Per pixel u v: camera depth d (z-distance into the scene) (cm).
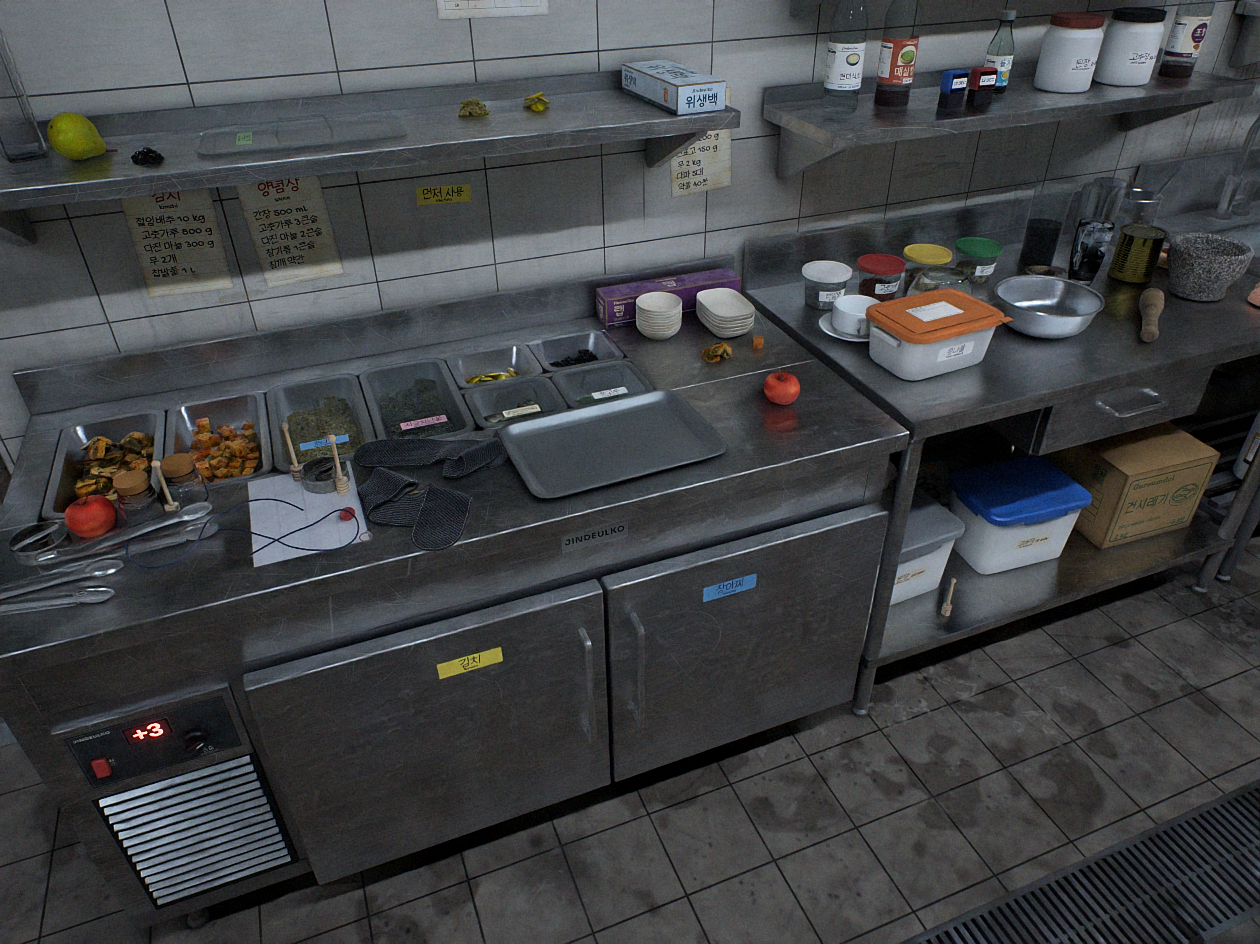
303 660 138.5
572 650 156.1
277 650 137.6
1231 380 272.8
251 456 161.0
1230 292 209.9
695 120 158.4
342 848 160.9
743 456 153.8
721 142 193.7
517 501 143.6
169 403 171.1
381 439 157.4
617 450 155.2
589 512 141.4
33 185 126.7
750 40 184.1
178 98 151.7
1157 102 196.9
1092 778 198.4
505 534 137.3
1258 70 242.3
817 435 159.2
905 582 212.6
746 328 189.6
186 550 134.0
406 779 157.6
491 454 151.0
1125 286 213.5
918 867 181.3
